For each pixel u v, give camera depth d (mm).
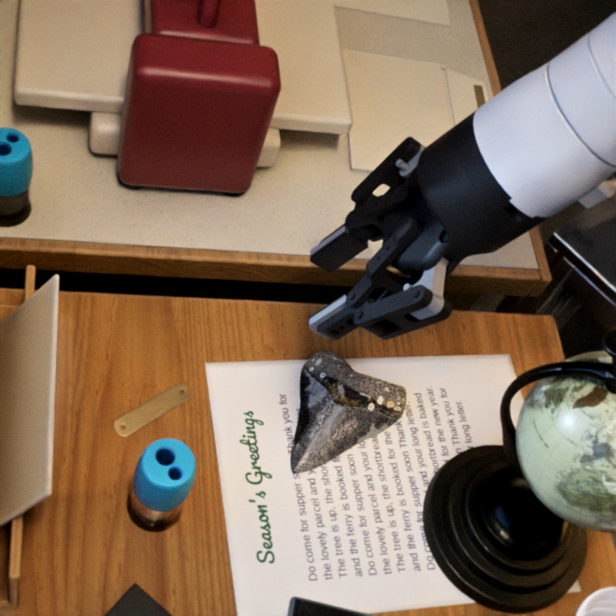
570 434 634
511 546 768
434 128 1028
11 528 662
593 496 632
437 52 1100
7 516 663
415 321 603
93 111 884
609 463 622
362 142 994
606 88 513
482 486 793
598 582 818
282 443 816
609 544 839
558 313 1520
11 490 669
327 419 819
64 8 917
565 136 531
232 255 892
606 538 841
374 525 798
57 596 713
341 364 842
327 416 820
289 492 796
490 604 778
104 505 756
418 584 781
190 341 848
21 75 863
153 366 827
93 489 760
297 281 926
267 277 916
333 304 649
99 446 780
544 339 937
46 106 873
